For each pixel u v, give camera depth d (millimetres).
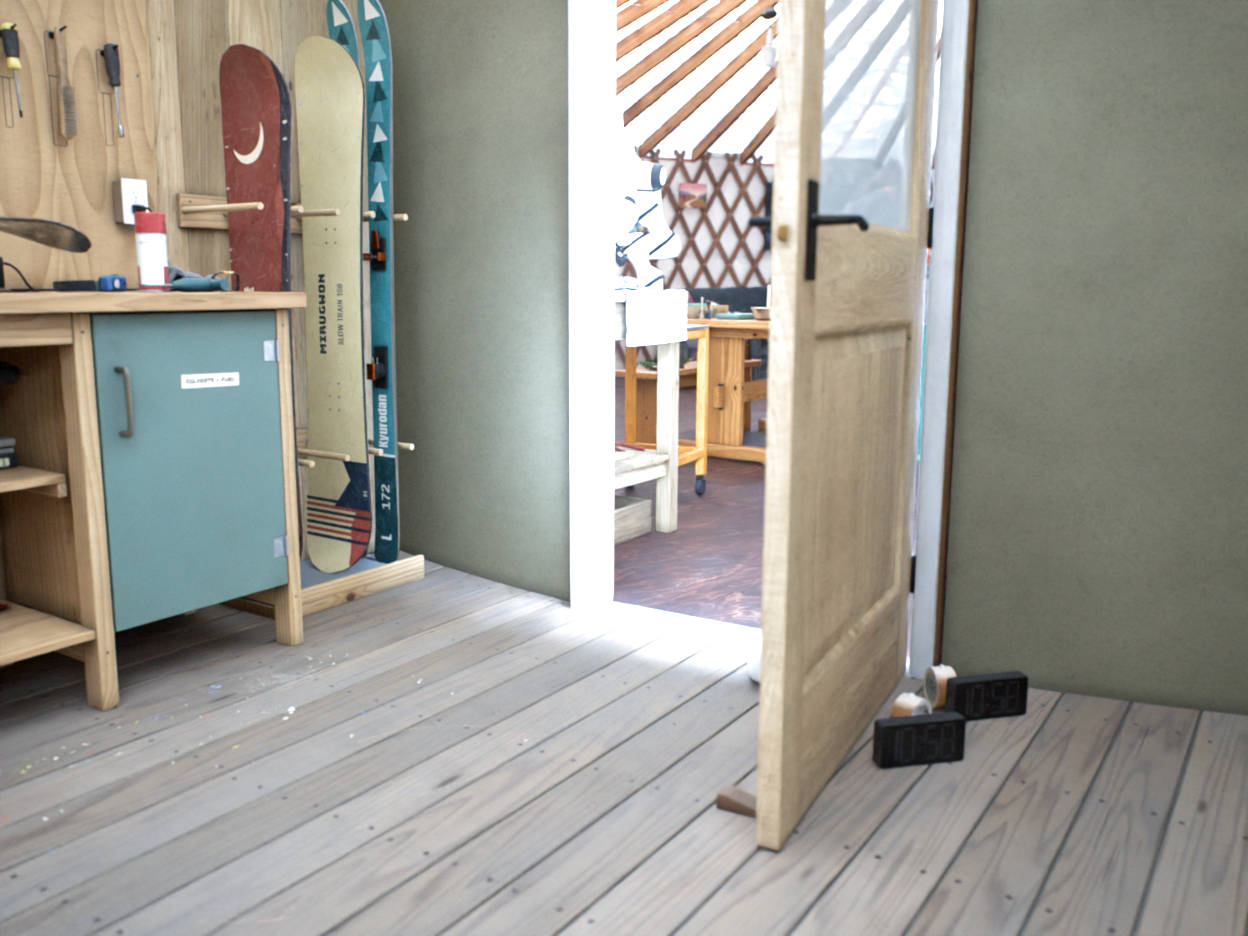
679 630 2827
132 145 2768
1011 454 2379
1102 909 1571
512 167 3019
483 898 1591
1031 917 1550
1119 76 2188
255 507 2550
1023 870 1674
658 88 9261
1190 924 1535
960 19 2243
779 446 1615
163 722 2223
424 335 3404
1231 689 2288
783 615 1652
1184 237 2187
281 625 2699
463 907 1568
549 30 2865
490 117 3055
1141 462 2279
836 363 1804
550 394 3032
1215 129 2139
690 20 8299
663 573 3391
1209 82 2131
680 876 1653
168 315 2312
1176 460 2254
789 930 1518
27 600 2477
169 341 2320
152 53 2807
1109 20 2179
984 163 2313
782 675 1667
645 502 3908
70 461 2215
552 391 3025
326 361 3196
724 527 4039
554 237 2948
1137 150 2195
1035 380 2337
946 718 2039
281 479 2607
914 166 2229
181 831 1783
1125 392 2271
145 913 1550
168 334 2316
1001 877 1654
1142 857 1715
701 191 10803
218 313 2416
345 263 3103
